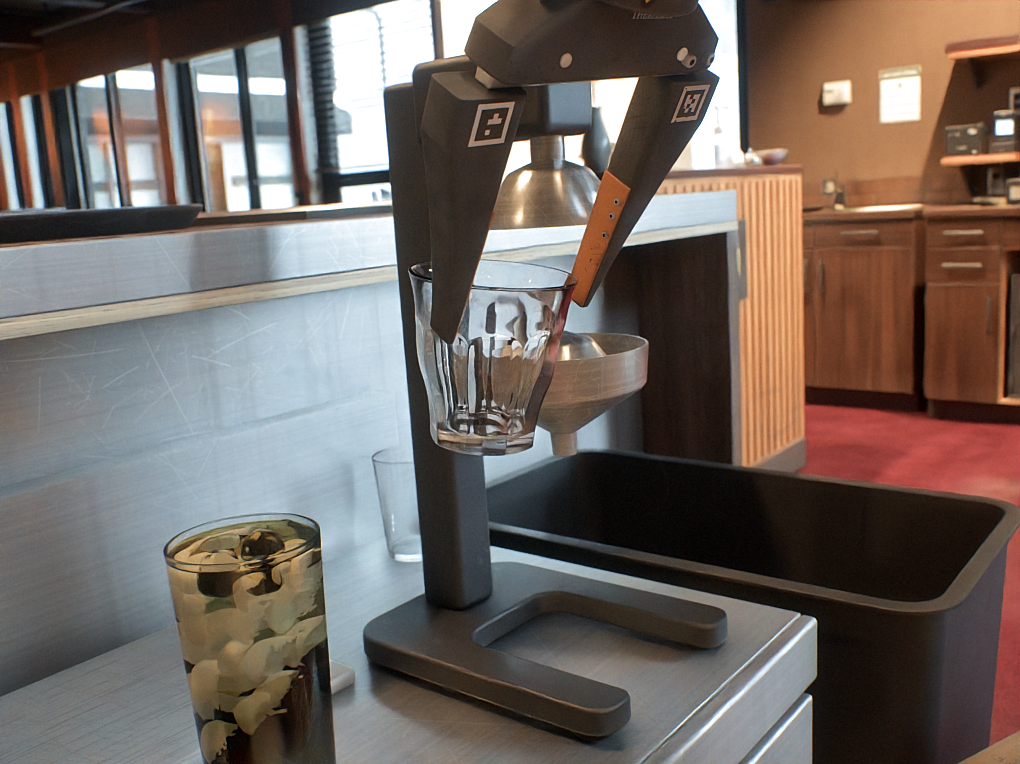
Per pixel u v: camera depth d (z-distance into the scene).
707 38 0.420
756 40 4.931
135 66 8.323
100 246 0.597
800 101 4.850
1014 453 3.707
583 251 0.502
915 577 0.999
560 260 1.213
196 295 0.653
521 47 0.359
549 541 0.921
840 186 4.805
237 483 0.821
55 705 0.635
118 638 0.743
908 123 4.552
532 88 0.580
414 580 0.843
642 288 1.351
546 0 0.365
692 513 1.153
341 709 0.633
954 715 0.806
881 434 4.110
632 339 0.661
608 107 4.089
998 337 4.035
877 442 3.991
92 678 0.671
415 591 0.819
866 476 3.551
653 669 0.659
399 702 0.637
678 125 0.455
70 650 0.713
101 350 0.749
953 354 4.159
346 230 0.753
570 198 0.584
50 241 0.685
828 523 1.049
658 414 1.372
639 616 0.699
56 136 9.385
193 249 0.648
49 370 0.718
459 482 0.699
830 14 4.680
